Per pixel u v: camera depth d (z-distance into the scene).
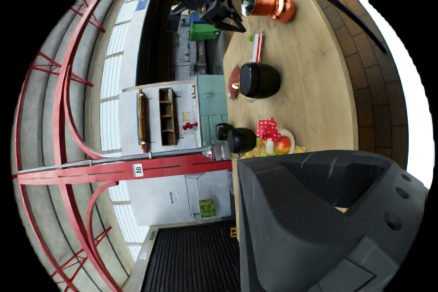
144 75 4.261
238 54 0.531
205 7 0.173
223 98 2.790
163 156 2.182
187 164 2.210
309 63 0.207
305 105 0.246
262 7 0.173
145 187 3.169
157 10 4.550
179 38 5.996
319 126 0.221
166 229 3.161
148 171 2.087
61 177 1.679
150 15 3.746
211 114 2.768
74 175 1.774
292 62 0.251
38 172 1.448
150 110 3.060
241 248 0.052
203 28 3.349
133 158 2.064
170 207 3.333
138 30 2.710
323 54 0.170
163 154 2.163
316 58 0.188
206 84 2.695
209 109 2.751
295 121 0.284
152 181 3.198
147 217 3.222
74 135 1.790
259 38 0.320
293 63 0.249
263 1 0.160
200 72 6.010
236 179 0.789
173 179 3.302
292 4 0.162
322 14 0.135
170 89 2.883
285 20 0.201
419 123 0.071
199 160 2.244
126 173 2.009
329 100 0.188
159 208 3.276
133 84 2.899
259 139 0.465
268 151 0.284
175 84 3.127
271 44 0.303
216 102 2.768
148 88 2.996
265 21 0.292
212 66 5.207
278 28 0.255
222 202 3.602
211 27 3.399
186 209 3.421
